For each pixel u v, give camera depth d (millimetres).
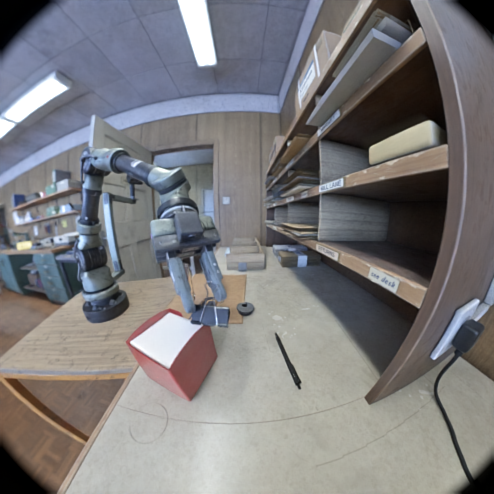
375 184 192
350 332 281
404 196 235
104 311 327
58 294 1122
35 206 1332
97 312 312
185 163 3702
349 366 198
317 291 486
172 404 141
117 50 474
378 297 391
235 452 91
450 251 71
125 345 269
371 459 62
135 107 1230
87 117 1048
